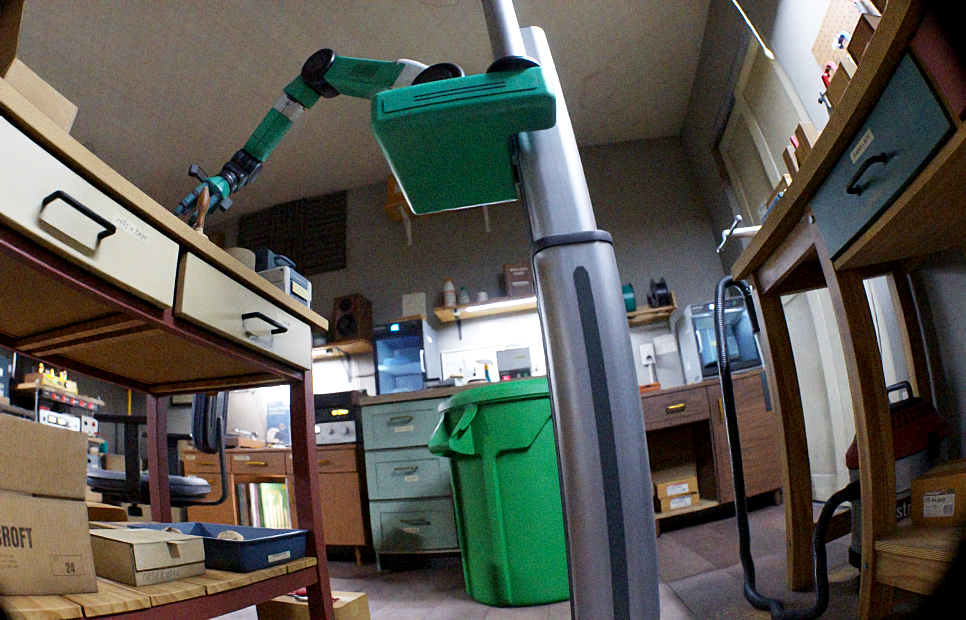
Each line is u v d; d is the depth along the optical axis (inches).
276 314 40.14
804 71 55.75
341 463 99.20
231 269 33.47
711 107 98.48
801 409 40.60
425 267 128.63
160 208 25.94
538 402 61.10
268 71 91.99
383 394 105.34
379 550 89.31
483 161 31.93
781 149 72.61
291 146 117.86
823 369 70.96
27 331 27.96
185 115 98.41
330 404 105.80
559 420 25.12
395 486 92.14
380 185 138.79
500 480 59.92
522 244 125.59
